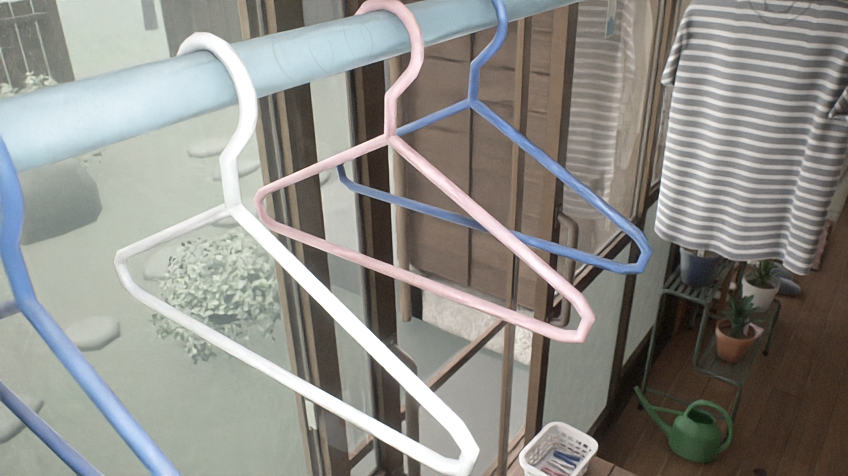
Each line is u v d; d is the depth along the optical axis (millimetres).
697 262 2255
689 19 1708
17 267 276
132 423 266
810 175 1666
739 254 1876
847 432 2431
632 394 2661
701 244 1937
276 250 358
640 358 2813
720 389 2675
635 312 2601
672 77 1798
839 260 3573
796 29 1558
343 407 383
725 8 1642
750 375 2745
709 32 1697
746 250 1861
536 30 2833
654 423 2516
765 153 1719
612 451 2396
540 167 3090
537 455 1609
